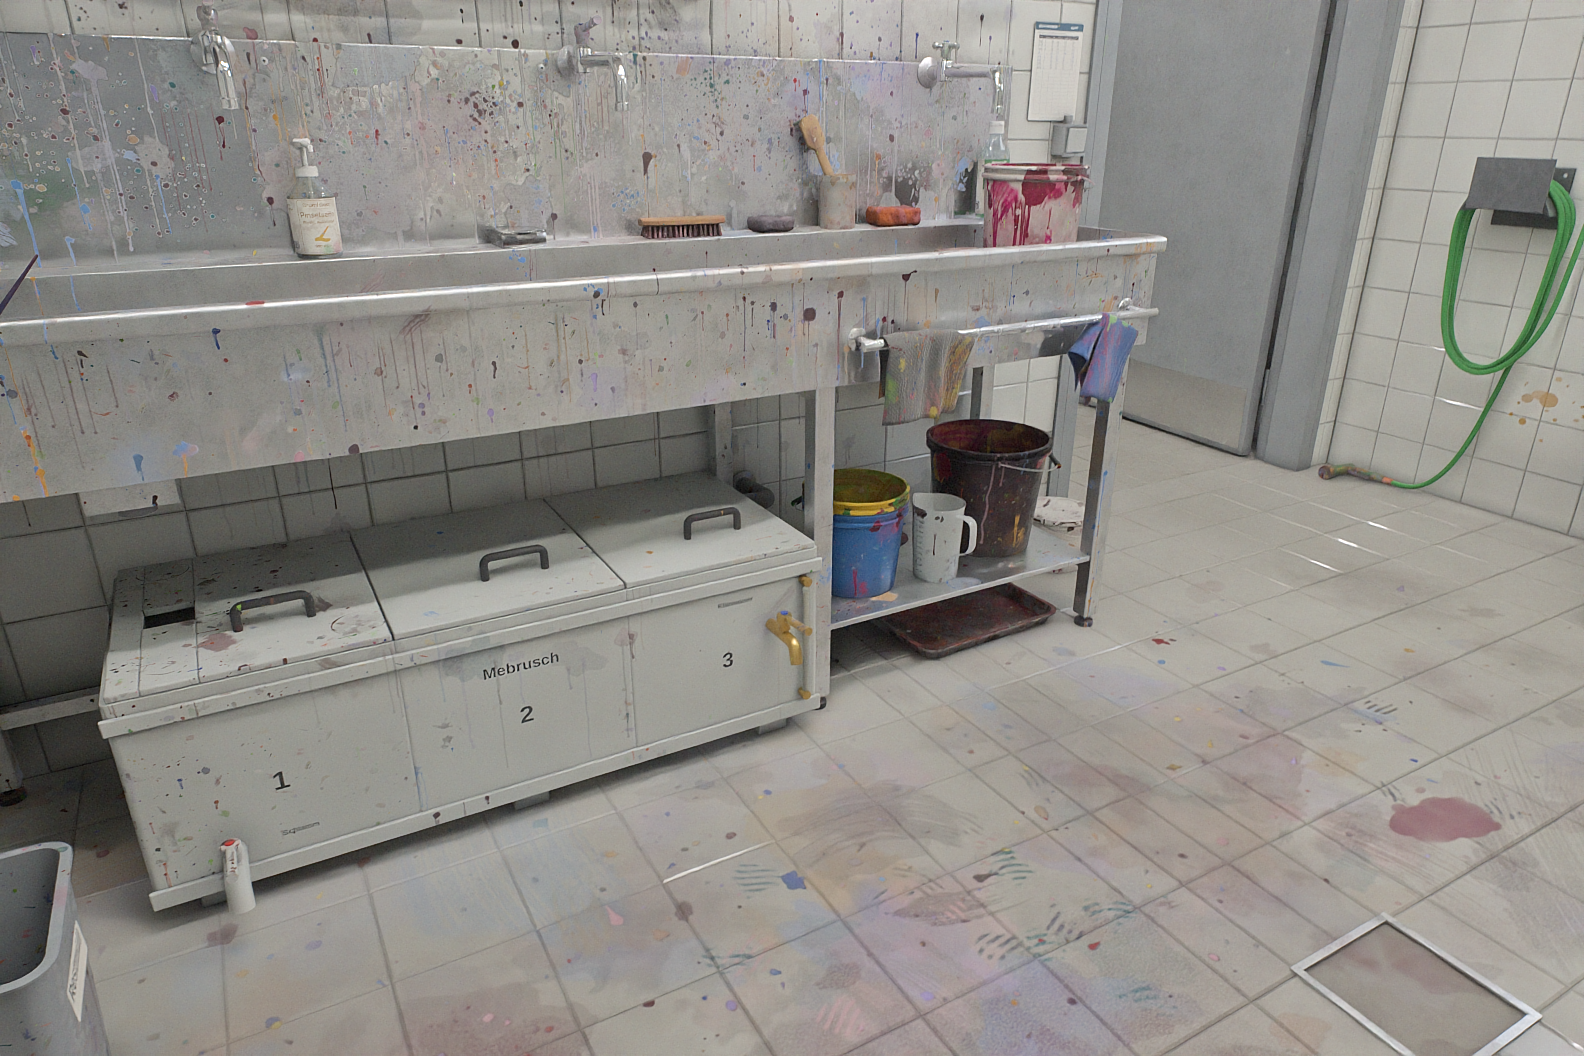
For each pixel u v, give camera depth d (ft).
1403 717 6.608
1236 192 11.093
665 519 6.317
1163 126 11.803
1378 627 7.780
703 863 5.295
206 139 5.306
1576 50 8.769
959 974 4.614
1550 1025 4.364
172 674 4.546
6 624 5.646
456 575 5.537
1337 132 10.102
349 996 4.492
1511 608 8.089
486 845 5.422
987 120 7.658
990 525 7.364
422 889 5.111
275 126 5.437
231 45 5.215
